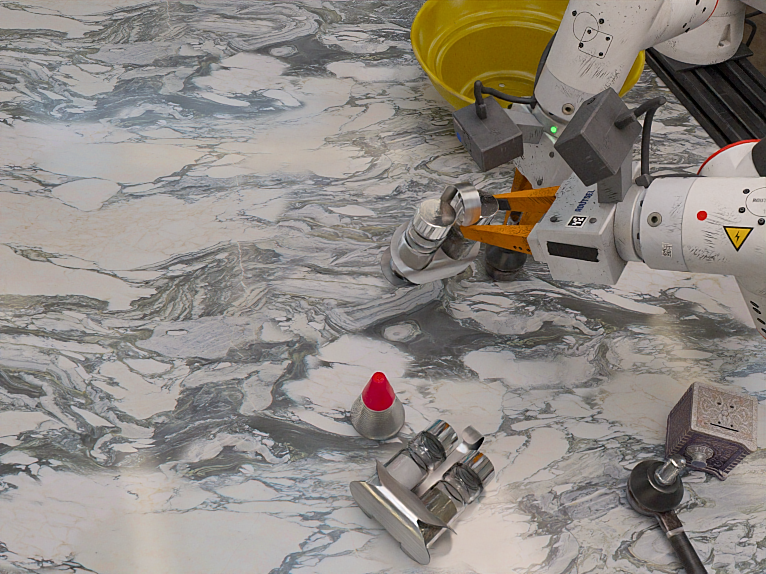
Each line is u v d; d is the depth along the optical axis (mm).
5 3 1258
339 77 1159
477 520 751
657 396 838
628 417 822
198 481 770
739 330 893
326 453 791
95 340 868
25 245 950
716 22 1078
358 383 841
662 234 592
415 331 884
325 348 867
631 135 600
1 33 1209
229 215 986
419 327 887
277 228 974
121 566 718
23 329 875
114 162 1040
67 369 845
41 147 1055
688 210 579
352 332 881
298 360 857
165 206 993
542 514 756
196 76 1154
